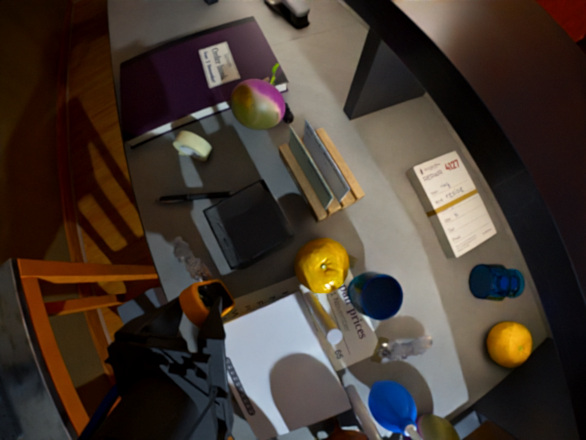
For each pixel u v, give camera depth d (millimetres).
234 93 292
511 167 122
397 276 312
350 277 312
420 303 304
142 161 349
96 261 1153
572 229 103
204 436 135
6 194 763
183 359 134
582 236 102
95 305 725
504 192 134
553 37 145
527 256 131
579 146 117
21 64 978
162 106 344
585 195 108
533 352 279
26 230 828
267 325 266
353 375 284
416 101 375
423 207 332
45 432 230
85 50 1533
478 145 140
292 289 309
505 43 136
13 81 904
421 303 304
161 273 312
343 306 304
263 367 255
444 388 276
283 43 402
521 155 113
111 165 1278
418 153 352
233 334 263
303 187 307
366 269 314
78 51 1536
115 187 1247
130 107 345
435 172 319
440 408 269
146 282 935
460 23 138
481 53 131
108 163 1281
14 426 221
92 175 1266
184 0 445
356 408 217
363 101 319
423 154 352
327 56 395
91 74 1459
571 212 106
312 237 324
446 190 314
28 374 250
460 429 250
